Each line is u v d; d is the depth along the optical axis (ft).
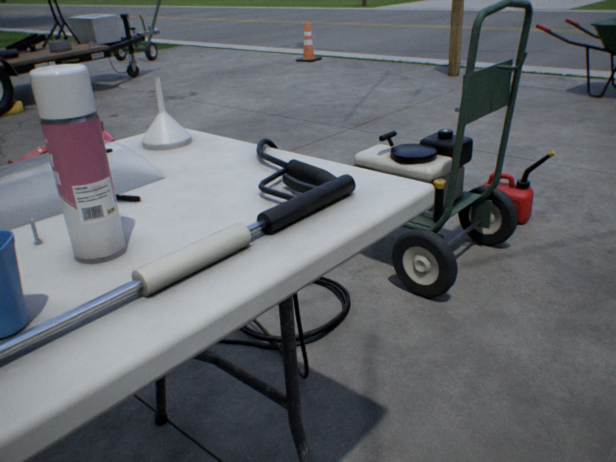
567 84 16.876
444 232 8.042
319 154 11.650
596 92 15.732
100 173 2.256
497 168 6.914
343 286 6.642
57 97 2.076
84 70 2.127
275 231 2.581
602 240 7.603
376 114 14.542
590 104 14.508
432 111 14.571
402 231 8.133
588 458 4.325
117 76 21.892
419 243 6.246
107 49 18.695
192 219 2.749
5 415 1.561
